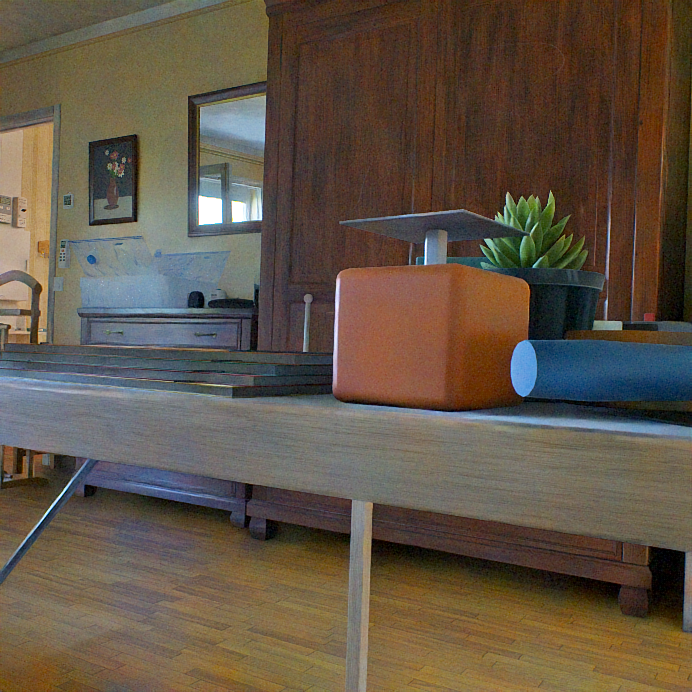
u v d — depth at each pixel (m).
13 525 2.897
